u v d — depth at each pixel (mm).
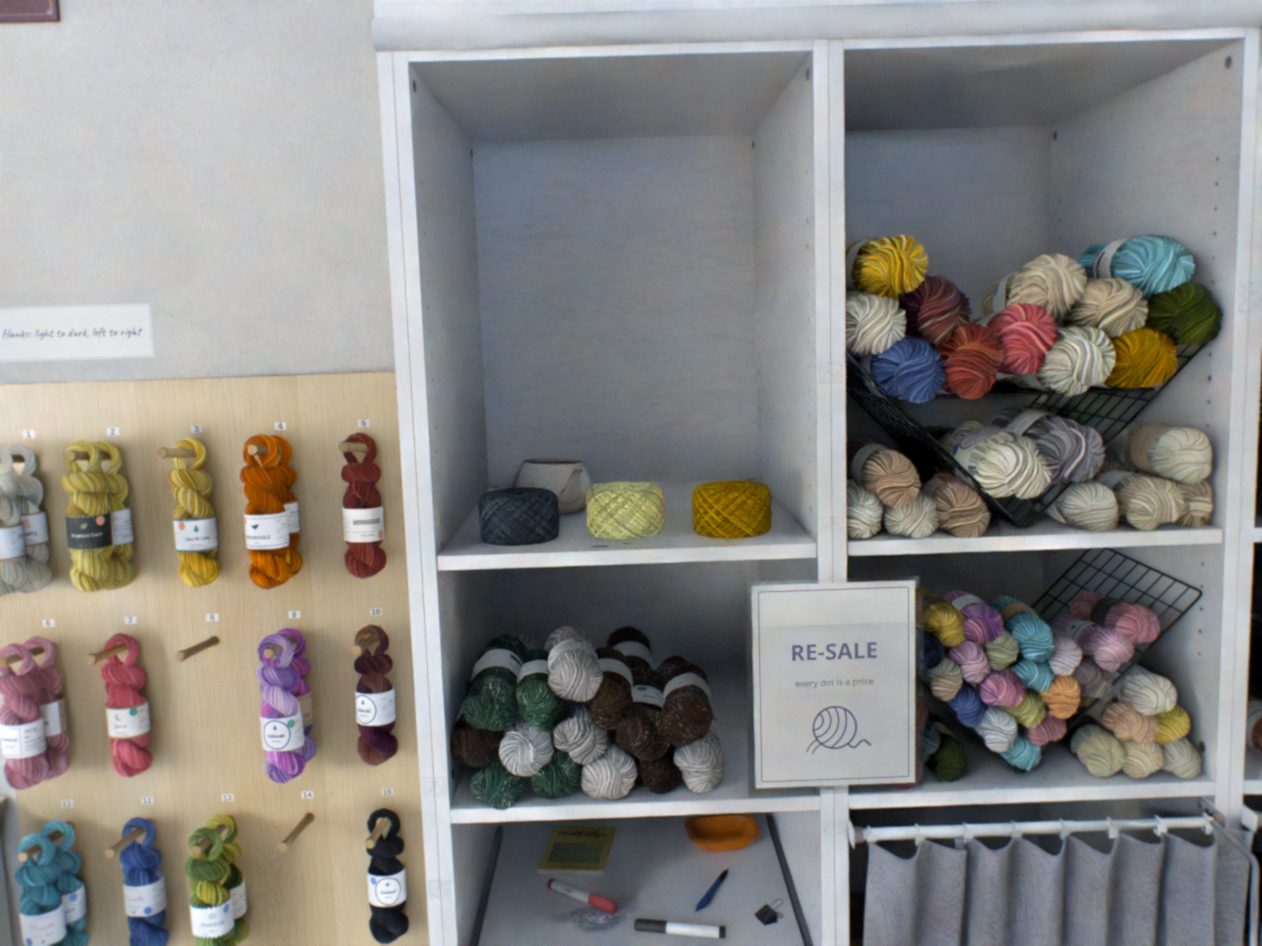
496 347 2066
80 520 1945
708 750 1545
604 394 2081
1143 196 1687
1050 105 1833
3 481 1943
